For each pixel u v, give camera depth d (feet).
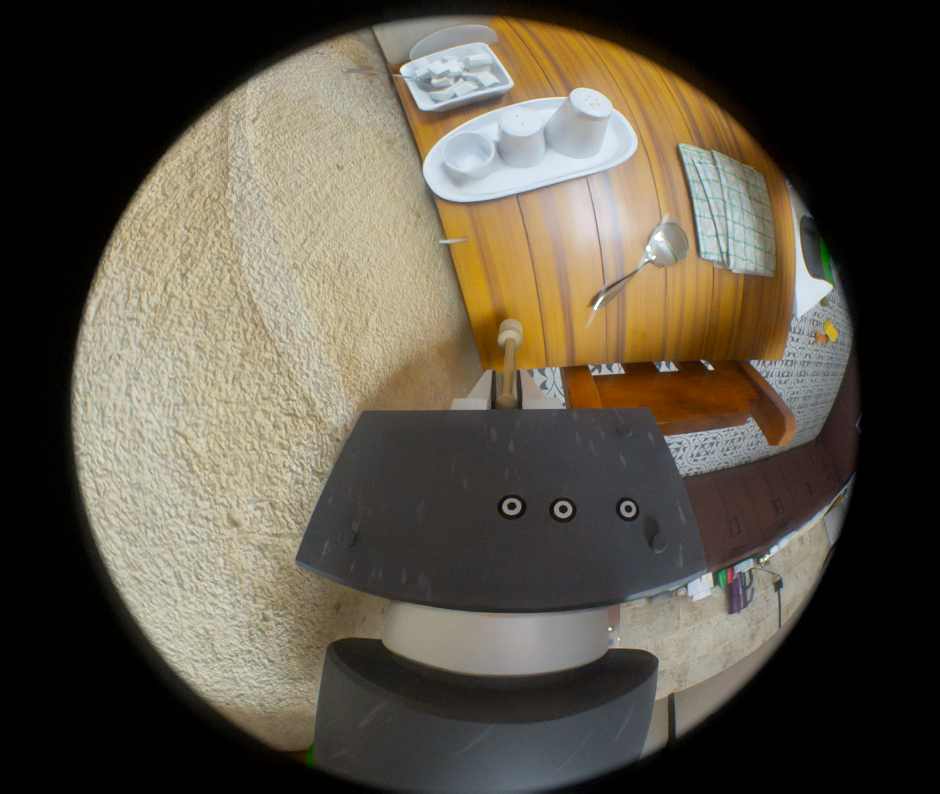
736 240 0.316
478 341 0.931
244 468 0.206
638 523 0.182
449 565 0.185
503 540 0.198
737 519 2.719
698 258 0.483
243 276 0.195
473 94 0.264
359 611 0.326
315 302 0.325
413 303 0.636
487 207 0.608
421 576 0.179
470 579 0.174
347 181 0.335
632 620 3.137
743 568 1.915
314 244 0.302
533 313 0.815
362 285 0.435
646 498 0.198
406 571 0.182
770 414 0.436
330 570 0.180
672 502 0.186
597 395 0.775
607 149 0.357
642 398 0.742
